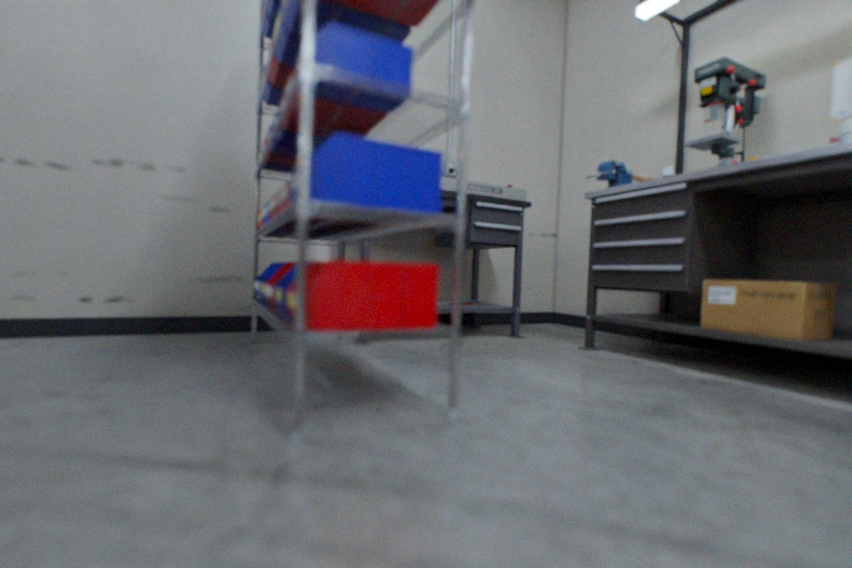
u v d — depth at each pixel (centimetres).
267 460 87.5
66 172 218.3
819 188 195.4
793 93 220.5
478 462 90.2
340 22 131.4
